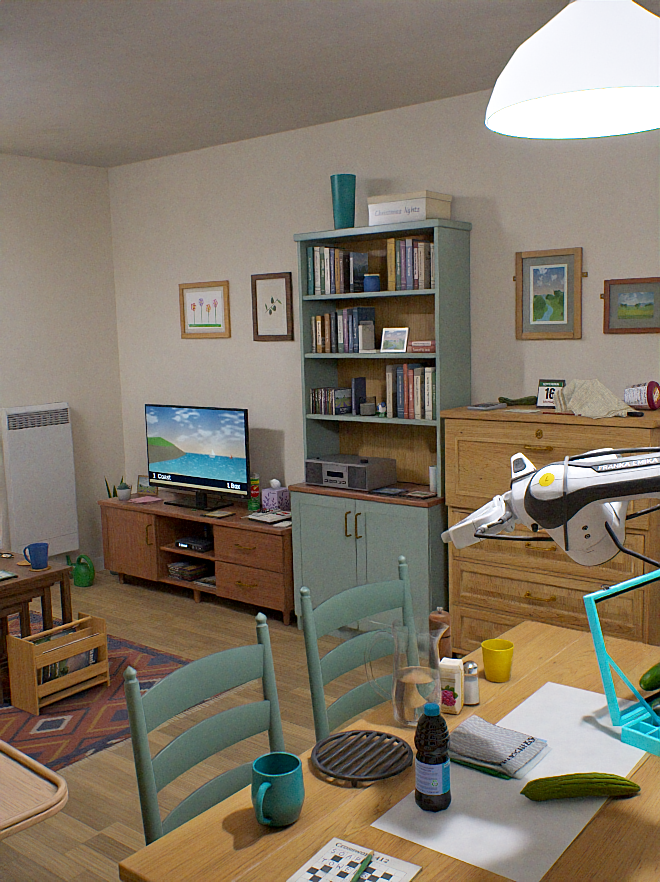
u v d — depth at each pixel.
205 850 1.331
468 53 3.390
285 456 4.938
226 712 1.788
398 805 1.440
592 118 1.597
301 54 3.345
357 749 1.603
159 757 1.630
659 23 1.315
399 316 4.333
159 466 5.253
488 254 4.021
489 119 1.489
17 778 1.563
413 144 4.195
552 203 3.806
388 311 4.369
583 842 1.325
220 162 4.979
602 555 1.314
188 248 5.220
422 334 4.263
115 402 5.737
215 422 4.913
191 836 1.369
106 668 3.830
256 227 4.870
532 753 1.581
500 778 1.516
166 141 4.833
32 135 4.595
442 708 1.772
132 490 5.813
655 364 3.616
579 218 3.740
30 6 2.776
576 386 3.473
